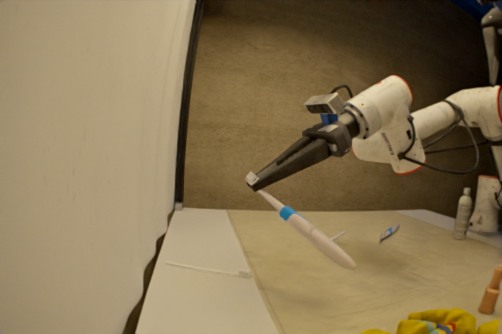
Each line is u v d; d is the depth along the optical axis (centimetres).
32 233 9.8
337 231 89.3
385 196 179.1
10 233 8.0
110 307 25.4
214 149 151.3
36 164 10.5
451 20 188.8
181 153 102.9
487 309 31.0
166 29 51.6
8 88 7.4
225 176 153.8
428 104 183.9
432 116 65.0
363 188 174.2
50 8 9.0
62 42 11.5
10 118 7.9
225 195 154.5
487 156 209.3
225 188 154.3
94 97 20.3
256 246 70.8
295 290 47.6
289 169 44.3
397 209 182.7
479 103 58.8
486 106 56.4
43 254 10.8
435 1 183.1
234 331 33.6
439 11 184.5
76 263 16.0
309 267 58.8
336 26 162.2
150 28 35.9
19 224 8.7
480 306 32.5
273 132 158.0
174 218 89.5
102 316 20.9
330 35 161.7
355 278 52.9
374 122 46.7
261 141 156.9
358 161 171.8
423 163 49.5
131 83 33.1
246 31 149.9
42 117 10.8
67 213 15.2
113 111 27.8
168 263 53.2
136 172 38.6
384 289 47.1
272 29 153.2
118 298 29.0
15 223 8.4
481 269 50.2
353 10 164.3
